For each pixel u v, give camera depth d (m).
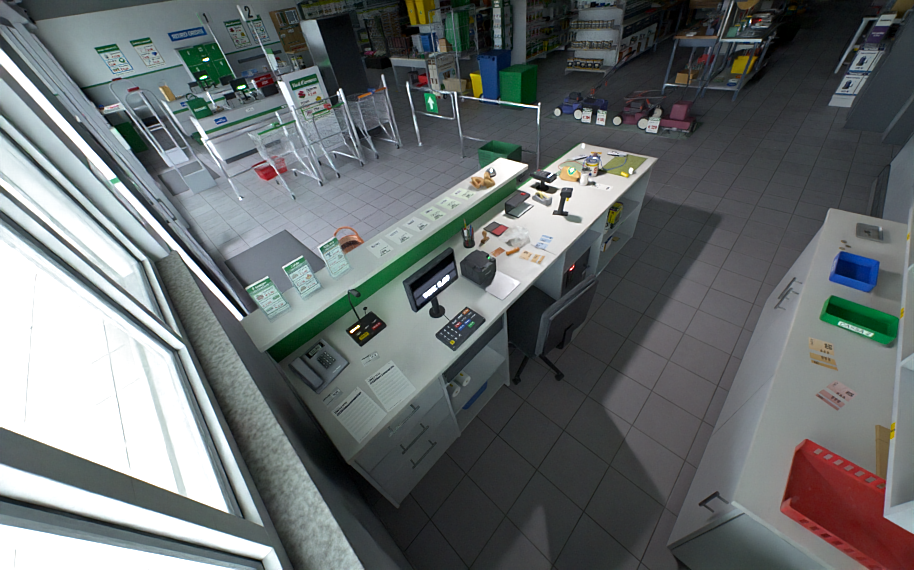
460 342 1.576
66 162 1.476
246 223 4.606
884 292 1.511
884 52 4.138
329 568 0.770
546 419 2.153
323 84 5.737
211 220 4.807
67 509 0.428
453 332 1.622
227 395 1.150
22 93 1.429
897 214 2.495
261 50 11.160
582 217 2.224
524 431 2.116
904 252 1.663
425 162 5.337
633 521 1.721
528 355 2.016
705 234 3.250
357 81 5.861
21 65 1.498
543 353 1.920
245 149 6.545
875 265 1.595
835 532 0.952
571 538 1.703
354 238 3.552
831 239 1.791
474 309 1.750
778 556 1.037
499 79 6.665
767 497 1.032
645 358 2.376
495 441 2.095
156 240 1.834
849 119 4.336
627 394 2.204
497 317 1.712
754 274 2.808
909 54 3.761
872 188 3.398
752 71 5.994
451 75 7.827
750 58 5.155
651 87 6.589
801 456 1.095
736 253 3.012
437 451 1.905
